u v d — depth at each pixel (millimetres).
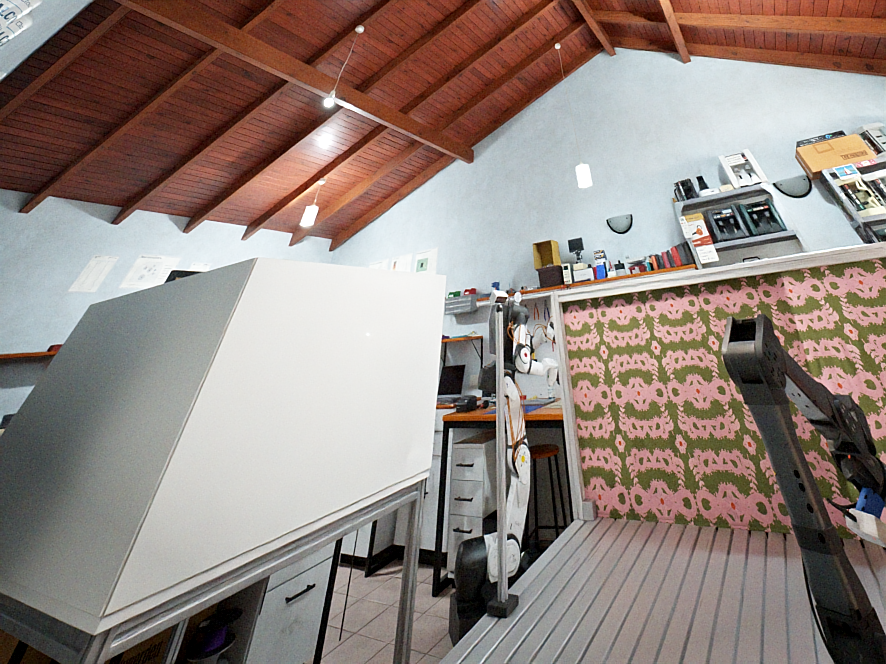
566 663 641
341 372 1181
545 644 685
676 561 880
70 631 696
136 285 3634
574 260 3576
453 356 3618
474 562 1868
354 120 4294
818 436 1011
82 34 2745
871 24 2806
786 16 3216
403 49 3959
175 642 1354
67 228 3415
